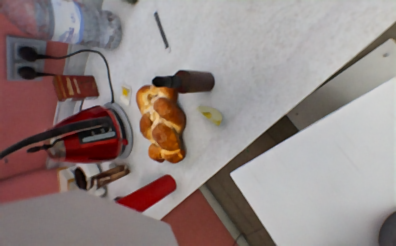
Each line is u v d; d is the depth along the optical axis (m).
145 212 0.658
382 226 0.258
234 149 0.406
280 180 0.332
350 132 0.263
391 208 0.252
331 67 0.284
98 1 0.564
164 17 0.451
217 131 0.423
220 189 1.560
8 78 0.581
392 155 0.242
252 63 0.351
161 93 0.445
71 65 0.668
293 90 0.319
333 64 0.282
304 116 1.091
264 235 1.400
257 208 0.369
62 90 0.599
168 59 0.468
